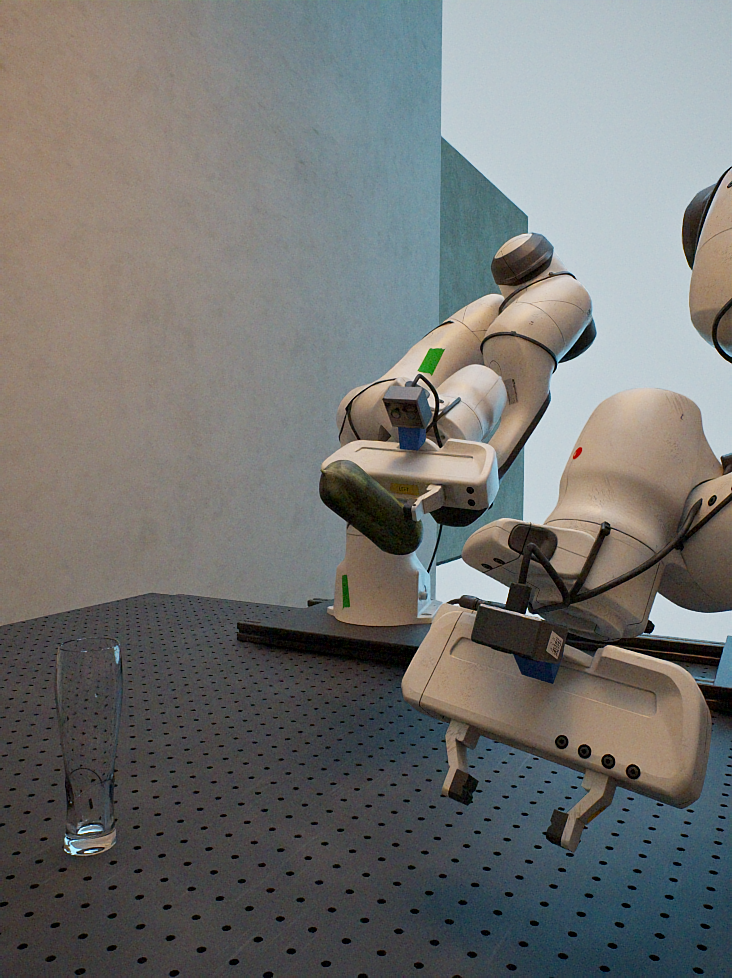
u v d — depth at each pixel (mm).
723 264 633
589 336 1258
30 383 1811
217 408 2409
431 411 908
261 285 2593
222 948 490
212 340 2380
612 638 535
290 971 469
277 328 2681
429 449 880
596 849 616
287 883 564
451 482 816
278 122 2653
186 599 1632
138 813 671
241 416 2517
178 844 619
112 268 2021
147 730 873
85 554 1968
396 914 527
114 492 2048
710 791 724
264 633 1263
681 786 437
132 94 2066
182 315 2259
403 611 1244
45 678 1063
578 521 527
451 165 8145
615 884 566
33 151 1802
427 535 3861
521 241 1216
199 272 2319
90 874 574
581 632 561
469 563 558
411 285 3620
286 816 669
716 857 608
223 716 917
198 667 1122
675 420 553
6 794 706
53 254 1858
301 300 2808
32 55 1792
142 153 2103
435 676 545
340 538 3102
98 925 513
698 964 478
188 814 670
